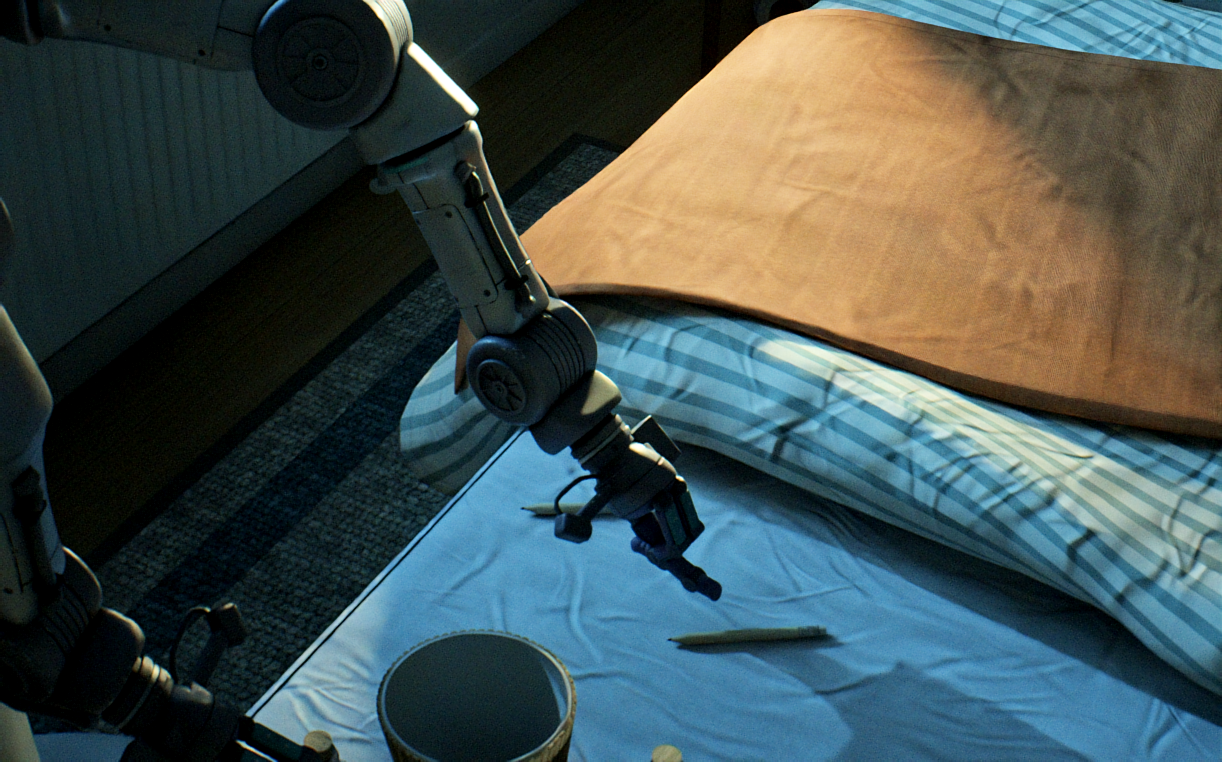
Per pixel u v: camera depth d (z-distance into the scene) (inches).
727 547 47.30
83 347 82.85
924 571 47.14
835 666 43.84
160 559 73.45
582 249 53.12
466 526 46.97
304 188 98.11
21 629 29.57
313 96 41.03
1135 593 42.38
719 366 48.67
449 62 110.07
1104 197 58.86
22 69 71.04
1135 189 59.41
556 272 52.01
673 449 45.21
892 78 64.49
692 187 56.99
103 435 80.27
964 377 49.45
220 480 78.45
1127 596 42.31
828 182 58.24
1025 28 69.23
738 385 48.24
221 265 92.27
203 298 90.68
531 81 114.22
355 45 40.89
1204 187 59.86
